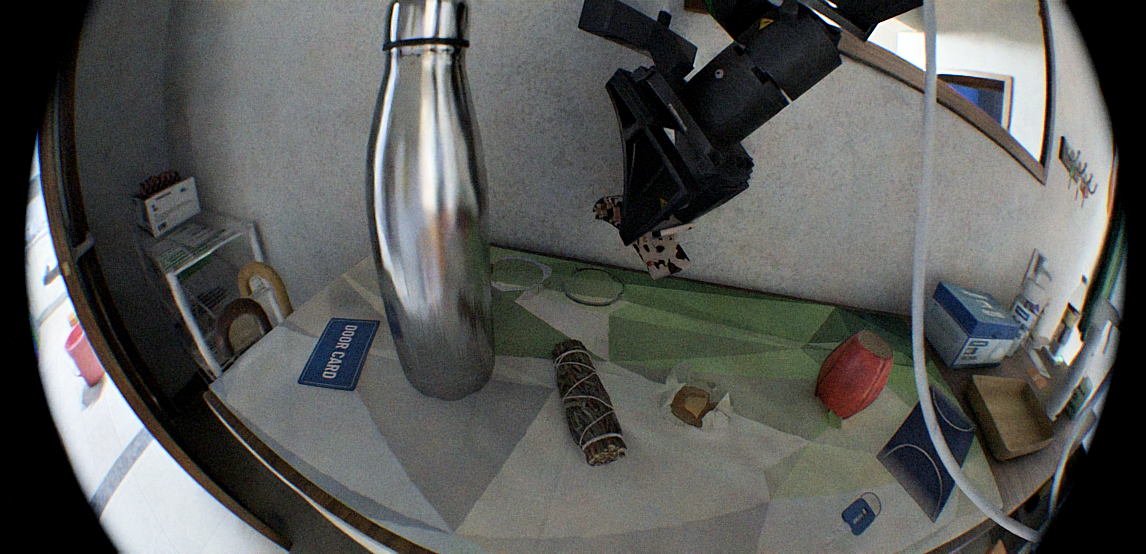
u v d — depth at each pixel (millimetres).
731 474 180
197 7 362
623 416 226
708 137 203
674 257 273
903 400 216
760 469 181
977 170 249
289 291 654
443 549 126
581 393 212
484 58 359
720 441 205
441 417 207
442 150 147
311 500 128
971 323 220
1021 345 227
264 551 445
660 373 265
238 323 631
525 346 282
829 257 370
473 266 182
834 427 201
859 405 194
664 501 166
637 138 237
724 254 402
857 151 308
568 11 319
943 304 280
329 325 263
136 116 421
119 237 440
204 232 478
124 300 466
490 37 347
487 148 407
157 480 350
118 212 424
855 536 116
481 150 171
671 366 273
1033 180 194
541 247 450
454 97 146
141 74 374
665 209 219
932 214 302
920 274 93
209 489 315
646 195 243
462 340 193
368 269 355
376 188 147
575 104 365
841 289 382
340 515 125
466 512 149
